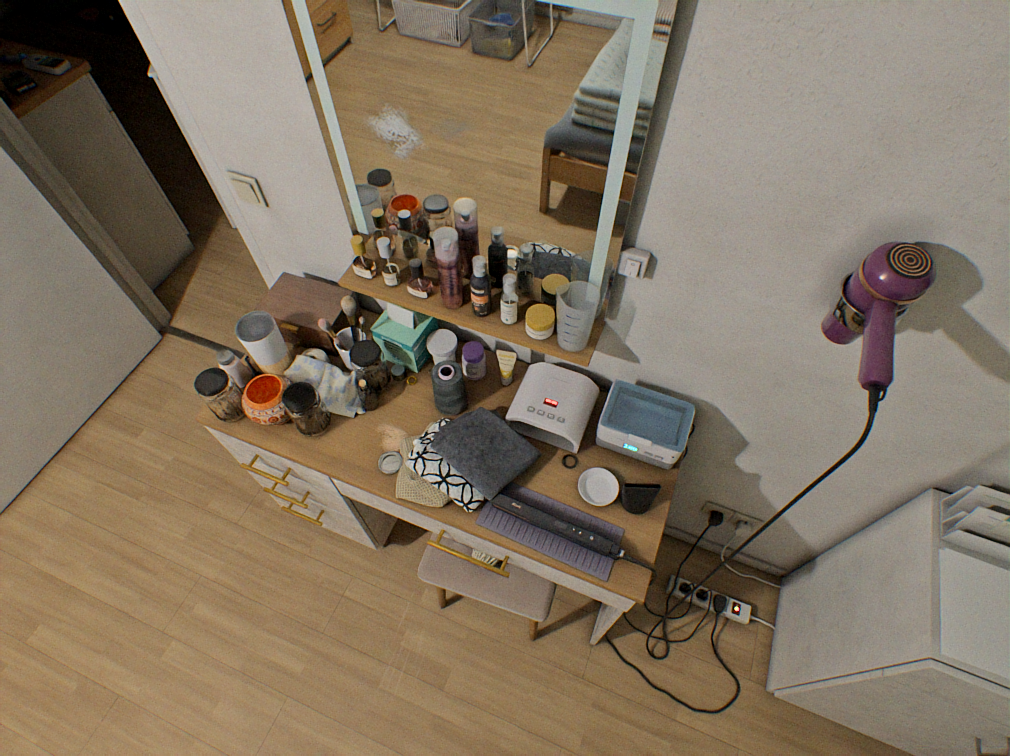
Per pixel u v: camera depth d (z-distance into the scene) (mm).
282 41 978
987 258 807
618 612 1360
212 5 975
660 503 1257
